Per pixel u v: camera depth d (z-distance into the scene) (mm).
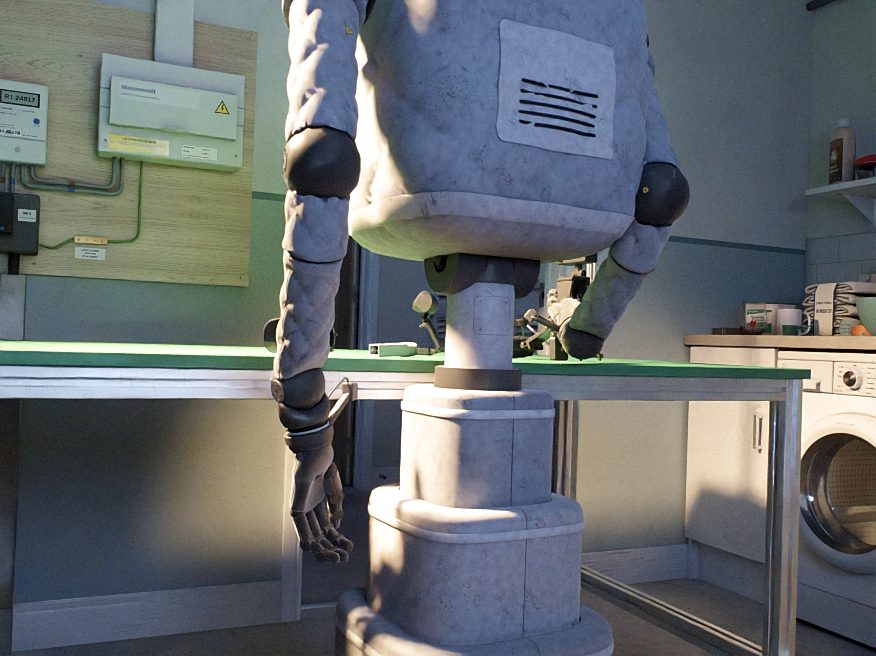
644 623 2541
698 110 3104
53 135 2179
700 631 1853
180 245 2313
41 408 2188
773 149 3261
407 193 1041
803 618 2567
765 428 2729
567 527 1130
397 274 4713
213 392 1201
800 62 3320
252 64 2394
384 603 1158
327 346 1061
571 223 1103
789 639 1663
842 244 3174
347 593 1254
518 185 1045
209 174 2345
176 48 2262
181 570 2337
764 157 3242
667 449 3050
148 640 2260
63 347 1293
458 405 1107
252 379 1224
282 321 1031
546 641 1081
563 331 1399
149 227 2279
